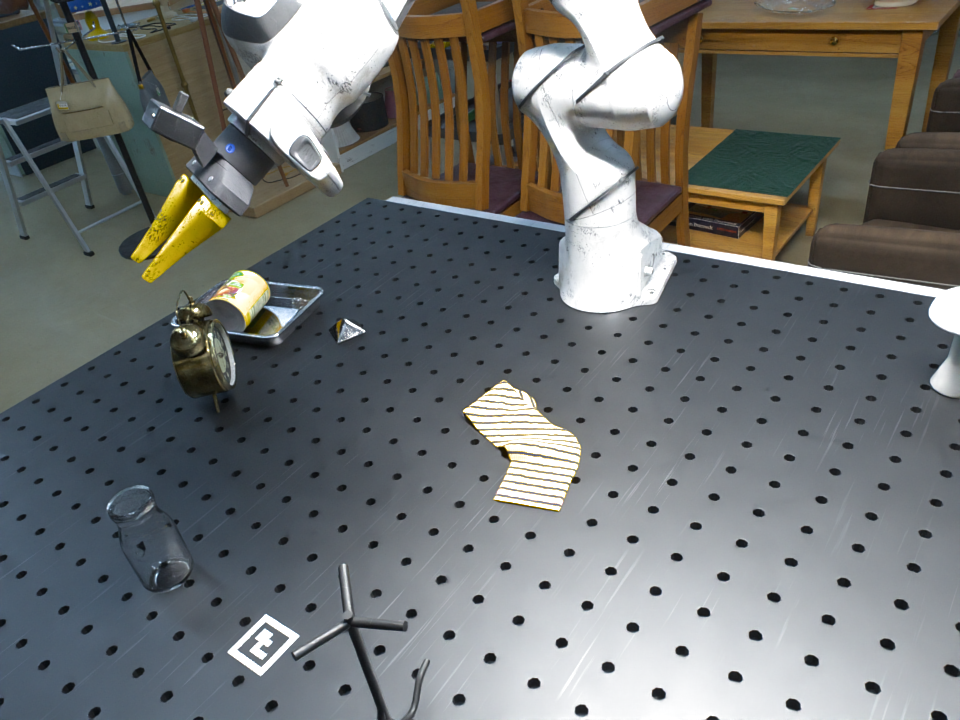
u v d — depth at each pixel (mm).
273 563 883
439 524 895
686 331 1144
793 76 4721
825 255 1837
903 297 1136
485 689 716
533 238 1470
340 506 944
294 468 1015
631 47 991
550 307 1255
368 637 782
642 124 1031
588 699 694
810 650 702
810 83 4571
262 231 3923
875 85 4383
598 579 800
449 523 894
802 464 891
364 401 1127
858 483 856
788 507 842
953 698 649
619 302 1211
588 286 1209
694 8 2251
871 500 834
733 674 700
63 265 3926
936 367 1005
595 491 903
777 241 2839
